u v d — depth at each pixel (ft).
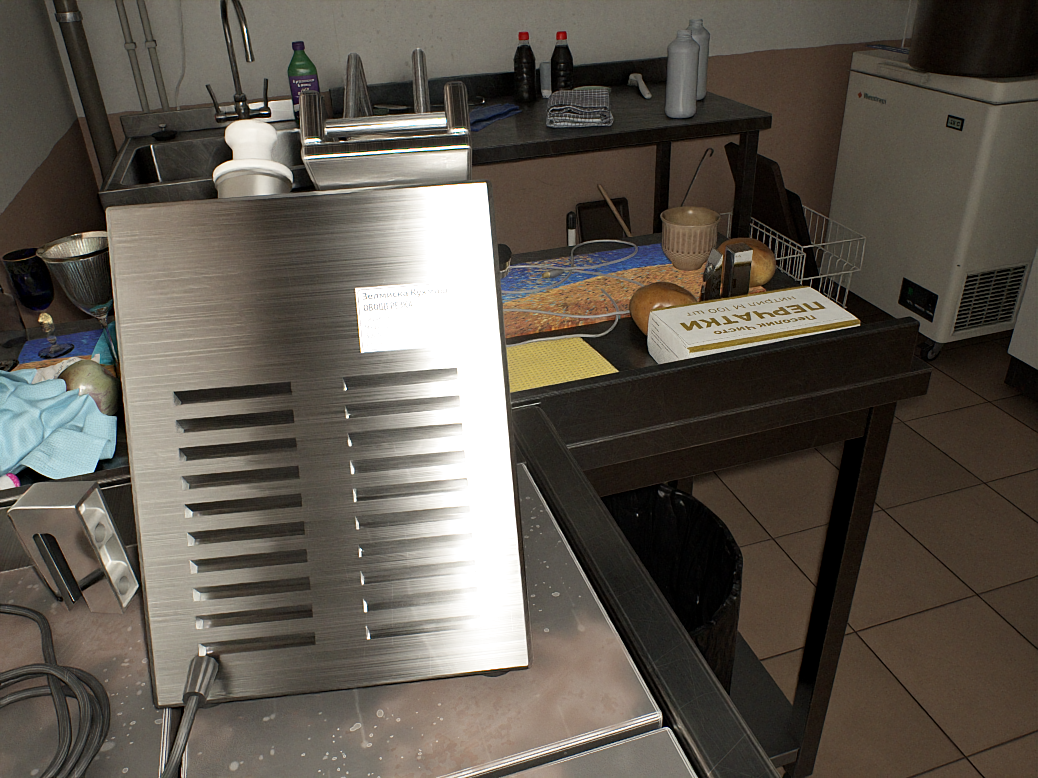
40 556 1.924
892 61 8.779
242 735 1.686
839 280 10.256
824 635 4.130
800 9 9.317
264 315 1.665
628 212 9.754
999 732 5.095
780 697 4.880
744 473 7.552
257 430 1.668
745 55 9.383
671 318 3.377
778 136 10.004
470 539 1.748
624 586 2.036
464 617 1.724
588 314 3.886
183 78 7.800
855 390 3.270
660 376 2.944
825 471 7.526
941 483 7.299
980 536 6.673
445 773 1.594
